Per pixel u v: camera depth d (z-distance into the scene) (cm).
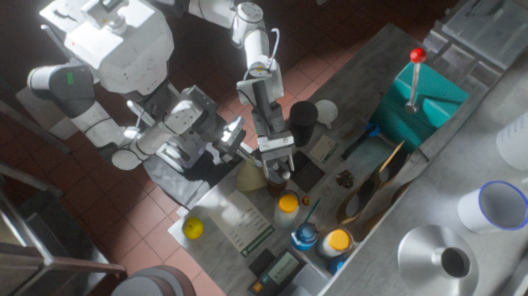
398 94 111.3
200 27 269.3
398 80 106.8
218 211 123.7
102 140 99.9
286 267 106.7
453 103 103.0
